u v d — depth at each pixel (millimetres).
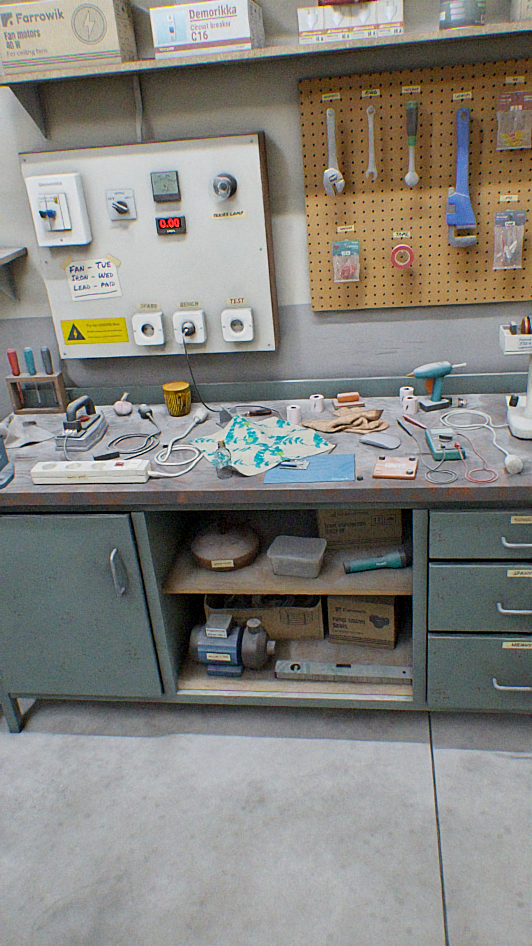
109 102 2056
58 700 2474
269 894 1811
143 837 1981
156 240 2097
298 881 1834
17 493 1918
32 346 2407
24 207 2213
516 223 1998
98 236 2113
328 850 1903
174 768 2179
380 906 1761
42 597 2075
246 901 1800
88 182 2051
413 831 1931
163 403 2398
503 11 1848
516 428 1941
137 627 2079
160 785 2129
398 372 2290
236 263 2096
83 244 2128
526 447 1905
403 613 2449
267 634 2235
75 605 2073
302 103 1974
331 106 1969
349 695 2138
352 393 2244
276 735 2260
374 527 2180
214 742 2255
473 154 1976
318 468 1889
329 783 2087
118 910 1806
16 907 1835
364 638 2305
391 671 2178
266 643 2218
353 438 2041
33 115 2033
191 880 1860
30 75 1847
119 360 2390
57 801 2109
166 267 2127
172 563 2218
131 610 2055
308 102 1972
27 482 1964
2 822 2061
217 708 2381
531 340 1851
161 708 2401
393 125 1970
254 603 2417
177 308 2176
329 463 1909
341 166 2030
